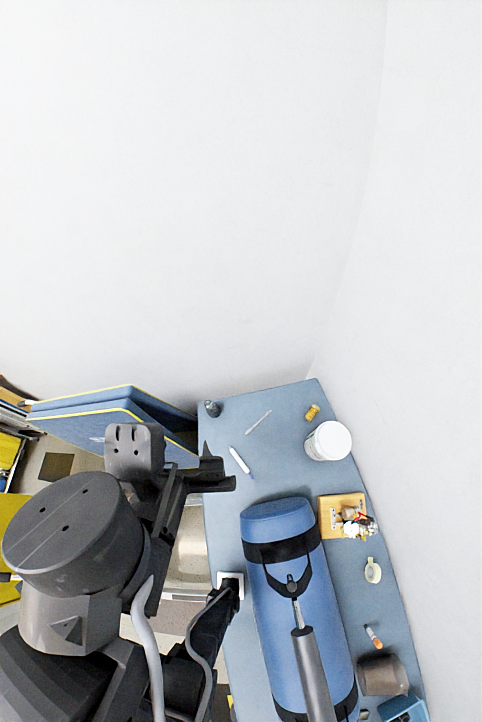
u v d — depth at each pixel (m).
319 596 0.148
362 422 0.455
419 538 0.182
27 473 0.773
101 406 0.334
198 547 0.603
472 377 0.137
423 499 0.204
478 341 0.123
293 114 0.122
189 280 0.366
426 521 0.181
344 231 0.311
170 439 0.505
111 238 0.239
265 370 0.773
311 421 0.563
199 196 0.226
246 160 0.186
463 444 0.145
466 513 0.107
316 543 0.234
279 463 0.482
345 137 0.146
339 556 0.264
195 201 0.232
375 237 0.262
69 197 0.148
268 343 0.617
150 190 0.195
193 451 0.663
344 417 0.567
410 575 0.161
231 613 0.144
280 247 0.337
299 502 0.319
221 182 0.212
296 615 0.081
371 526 0.232
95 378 0.579
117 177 0.158
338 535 0.288
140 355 0.534
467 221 0.090
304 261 0.373
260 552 0.220
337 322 0.517
